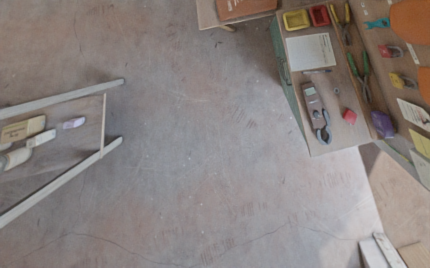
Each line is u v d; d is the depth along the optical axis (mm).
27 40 1640
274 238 1211
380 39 528
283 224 1232
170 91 1495
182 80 1520
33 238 1226
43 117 1262
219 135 1395
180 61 1567
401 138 553
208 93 1487
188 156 1356
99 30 1660
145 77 1531
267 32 1635
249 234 1219
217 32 1640
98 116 1271
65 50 1608
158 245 1207
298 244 1201
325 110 642
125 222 1245
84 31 1659
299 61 714
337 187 1290
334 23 640
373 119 540
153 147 1377
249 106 1454
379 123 512
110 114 1449
